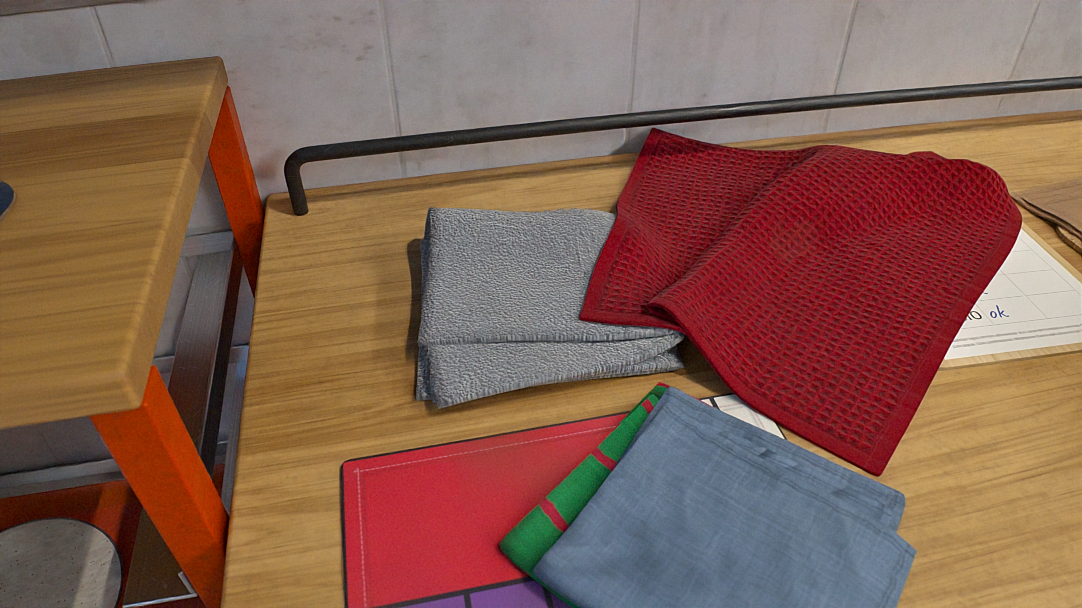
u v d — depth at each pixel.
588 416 0.419
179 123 0.441
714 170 0.626
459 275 0.481
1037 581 0.338
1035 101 0.730
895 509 0.366
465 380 0.419
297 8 0.522
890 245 0.537
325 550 0.353
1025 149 0.672
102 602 0.631
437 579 0.340
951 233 0.552
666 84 0.628
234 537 0.357
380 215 0.579
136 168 0.399
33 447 0.727
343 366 0.450
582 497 0.369
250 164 0.580
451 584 0.338
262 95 0.556
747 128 0.675
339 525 0.364
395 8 0.538
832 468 0.385
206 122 0.457
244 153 0.562
